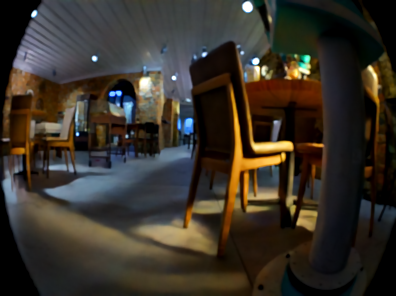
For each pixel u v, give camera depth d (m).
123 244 0.851
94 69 6.047
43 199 1.109
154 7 3.098
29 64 3.353
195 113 1.101
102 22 3.228
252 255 0.822
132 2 2.843
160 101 6.847
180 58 5.834
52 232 0.721
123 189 1.869
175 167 3.623
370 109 0.621
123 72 6.463
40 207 0.943
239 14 3.355
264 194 1.888
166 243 0.926
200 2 3.018
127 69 6.412
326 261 0.393
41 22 1.930
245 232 1.072
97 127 6.495
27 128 1.147
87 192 1.591
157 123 6.504
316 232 0.462
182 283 0.629
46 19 1.988
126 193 1.742
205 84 0.937
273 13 0.430
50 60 4.046
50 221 0.826
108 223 1.052
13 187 0.965
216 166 0.975
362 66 0.461
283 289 0.473
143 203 1.514
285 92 0.974
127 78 6.506
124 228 1.029
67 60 4.576
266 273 0.603
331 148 0.420
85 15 2.740
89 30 3.410
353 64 0.343
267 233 1.039
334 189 0.403
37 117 1.715
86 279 0.512
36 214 0.811
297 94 0.975
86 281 0.501
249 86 1.047
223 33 4.196
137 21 3.556
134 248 0.835
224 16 3.489
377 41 0.240
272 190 2.039
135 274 0.640
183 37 4.481
